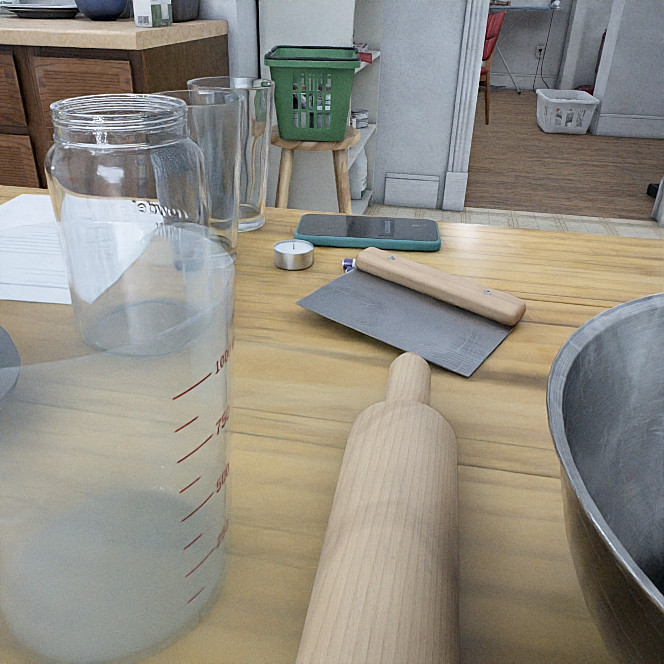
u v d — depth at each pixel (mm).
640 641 161
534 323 504
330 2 2084
